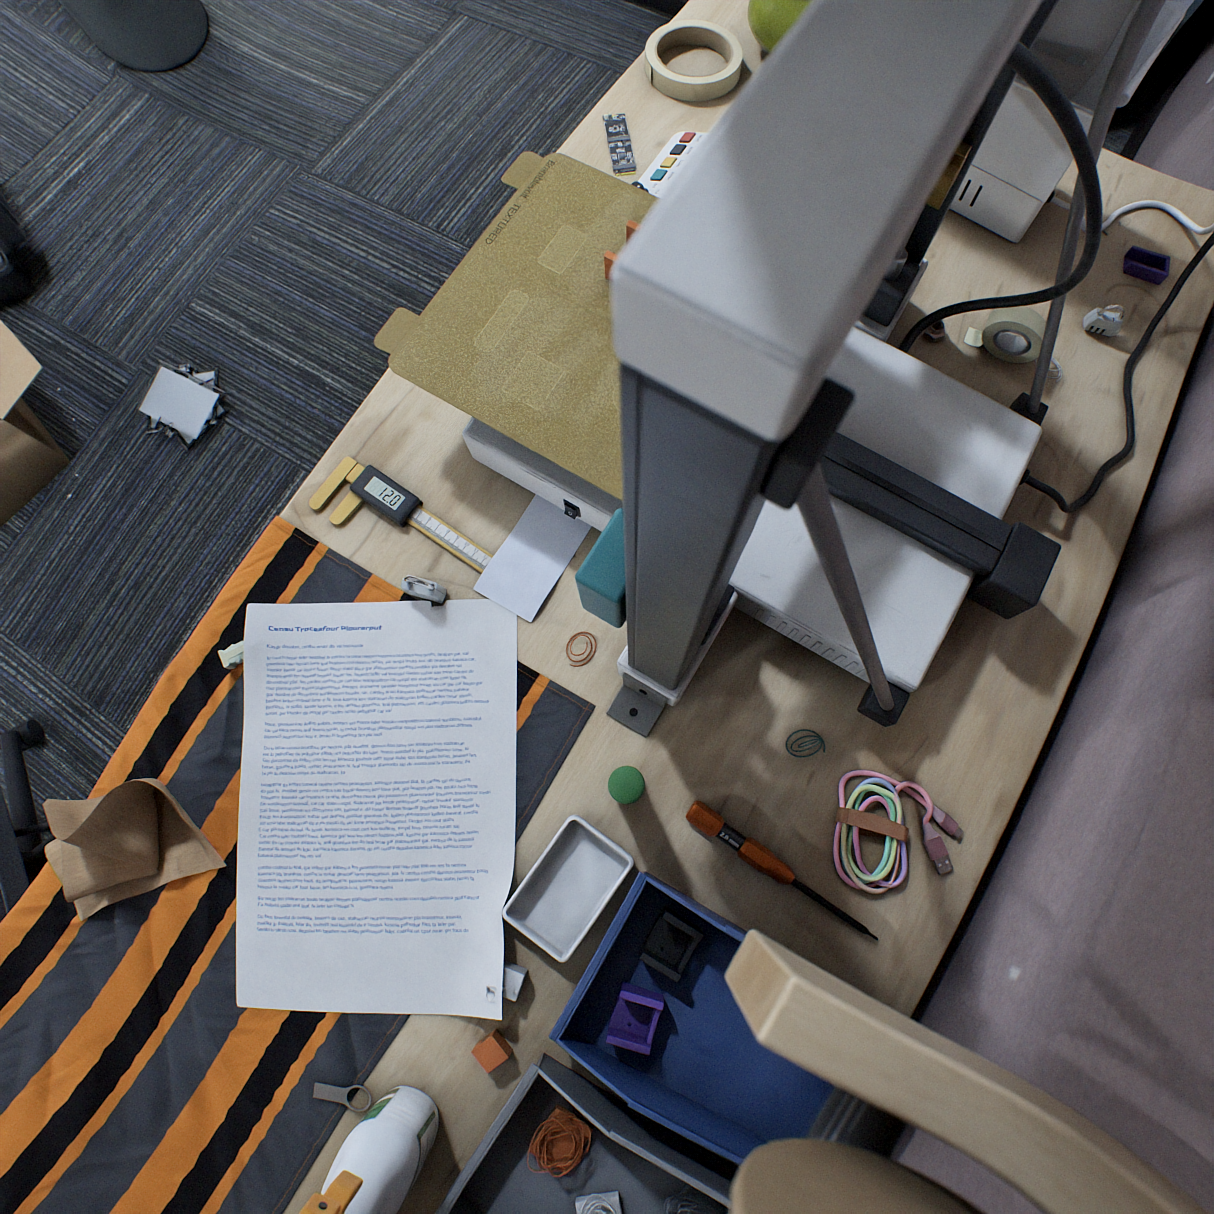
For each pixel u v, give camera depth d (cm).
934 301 71.2
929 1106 16.9
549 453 56.6
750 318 13.9
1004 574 56.6
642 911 57.9
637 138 76.0
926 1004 58.4
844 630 57.2
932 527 57.5
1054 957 45.8
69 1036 55.8
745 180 14.7
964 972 55.8
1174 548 59.1
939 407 61.6
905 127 15.1
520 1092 51.8
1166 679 50.8
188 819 56.8
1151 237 73.4
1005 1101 16.9
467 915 58.0
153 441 155.7
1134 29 38.7
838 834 59.0
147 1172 53.6
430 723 61.7
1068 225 47.9
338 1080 55.1
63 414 157.7
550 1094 54.7
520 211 61.8
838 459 58.7
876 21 15.9
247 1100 54.6
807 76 15.4
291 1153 53.7
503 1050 54.1
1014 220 70.0
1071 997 41.8
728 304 14.0
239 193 171.3
